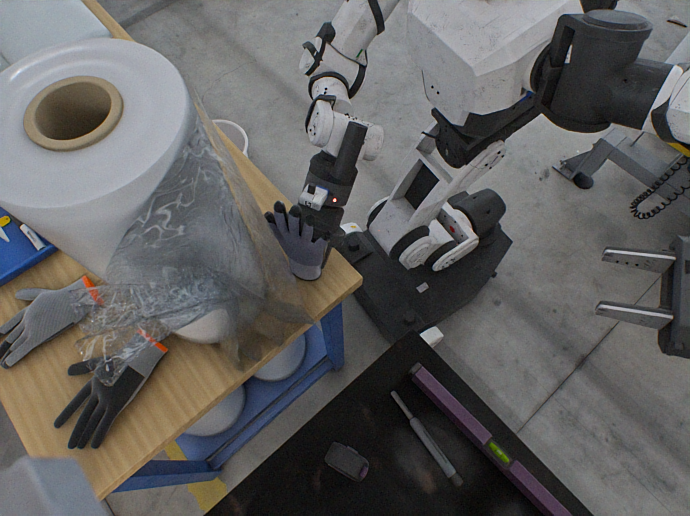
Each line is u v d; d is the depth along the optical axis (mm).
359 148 736
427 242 1281
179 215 492
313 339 1614
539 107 721
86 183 411
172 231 501
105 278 564
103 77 469
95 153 427
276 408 1533
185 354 851
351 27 888
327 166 770
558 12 671
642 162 1771
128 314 886
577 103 650
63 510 116
